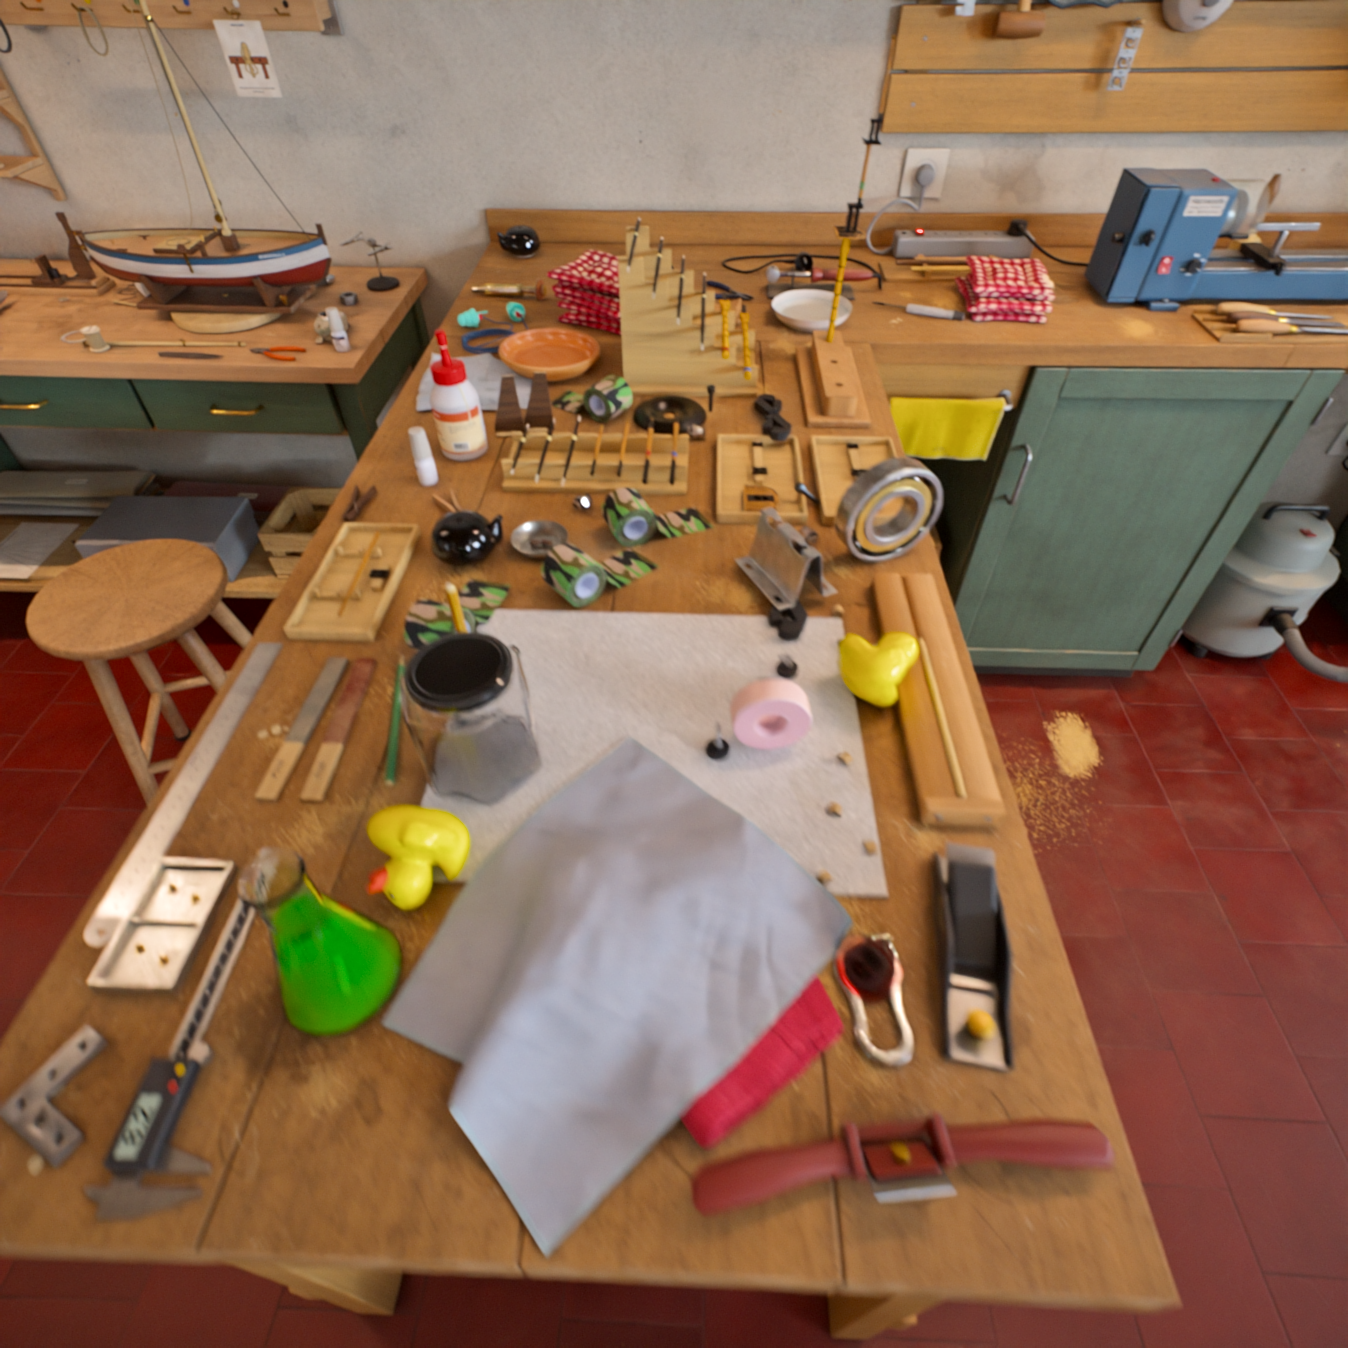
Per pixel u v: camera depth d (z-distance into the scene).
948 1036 0.526
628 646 0.804
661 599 0.862
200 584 1.411
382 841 0.578
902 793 0.680
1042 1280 0.448
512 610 0.844
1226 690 1.930
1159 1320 1.100
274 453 2.104
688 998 0.544
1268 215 1.597
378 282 1.646
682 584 0.880
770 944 0.577
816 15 1.415
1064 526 1.587
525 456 1.055
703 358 1.168
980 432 1.388
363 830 0.655
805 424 1.133
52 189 1.650
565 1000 0.520
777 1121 0.503
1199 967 1.446
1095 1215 0.469
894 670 0.696
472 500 0.998
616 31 1.442
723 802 0.669
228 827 0.657
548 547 0.925
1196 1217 1.182
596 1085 0.511
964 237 1.577
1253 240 1.505
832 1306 1.078
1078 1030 0.542
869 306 1.436
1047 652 1.830
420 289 1.719
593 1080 0.512
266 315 1.517
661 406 1.159
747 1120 0.503
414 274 1.715
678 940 0.568
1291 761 1.777
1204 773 1.754
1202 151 1.540
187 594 1.392
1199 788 1.725
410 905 0.590
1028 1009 0.552
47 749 1.807
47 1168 0.487
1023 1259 0.454
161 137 1.594
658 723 0.731
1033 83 1.457
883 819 0.662
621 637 0.814
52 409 1.497
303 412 1.478
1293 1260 1.148
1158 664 1.993
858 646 0.713
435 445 1.093
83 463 2.153
